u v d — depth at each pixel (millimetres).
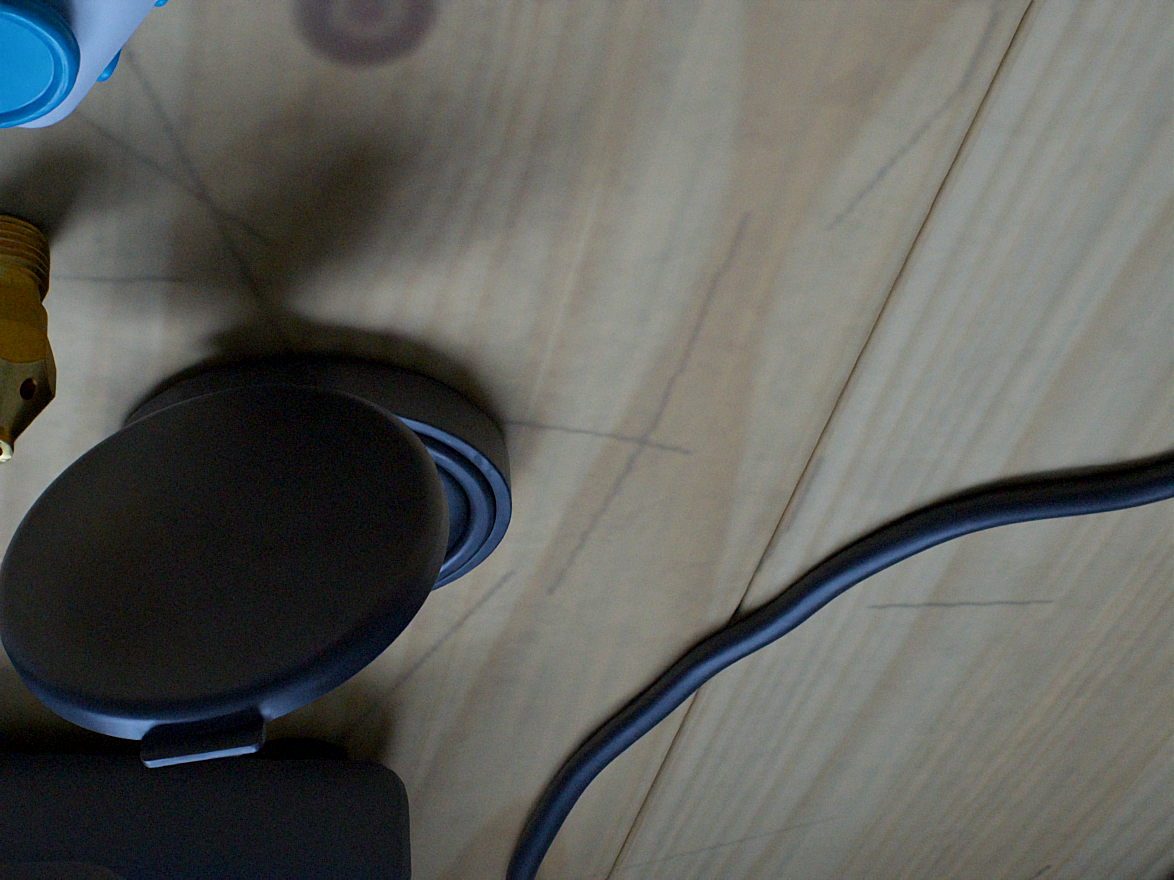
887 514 437
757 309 385
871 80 342
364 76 337
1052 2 331
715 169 357
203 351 387
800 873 565
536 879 561
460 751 506
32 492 418
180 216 359
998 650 481
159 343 385
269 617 340
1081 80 344
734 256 374
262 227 362
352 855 476
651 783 524
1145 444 423
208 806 476
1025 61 341
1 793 471
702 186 360
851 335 392
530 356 393
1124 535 447
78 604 350
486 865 553
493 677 480
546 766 514
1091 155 358
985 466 426
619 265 374
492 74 337
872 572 442
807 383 403
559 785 511
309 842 476
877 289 383
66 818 470
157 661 339
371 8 326
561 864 555
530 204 361
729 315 386
